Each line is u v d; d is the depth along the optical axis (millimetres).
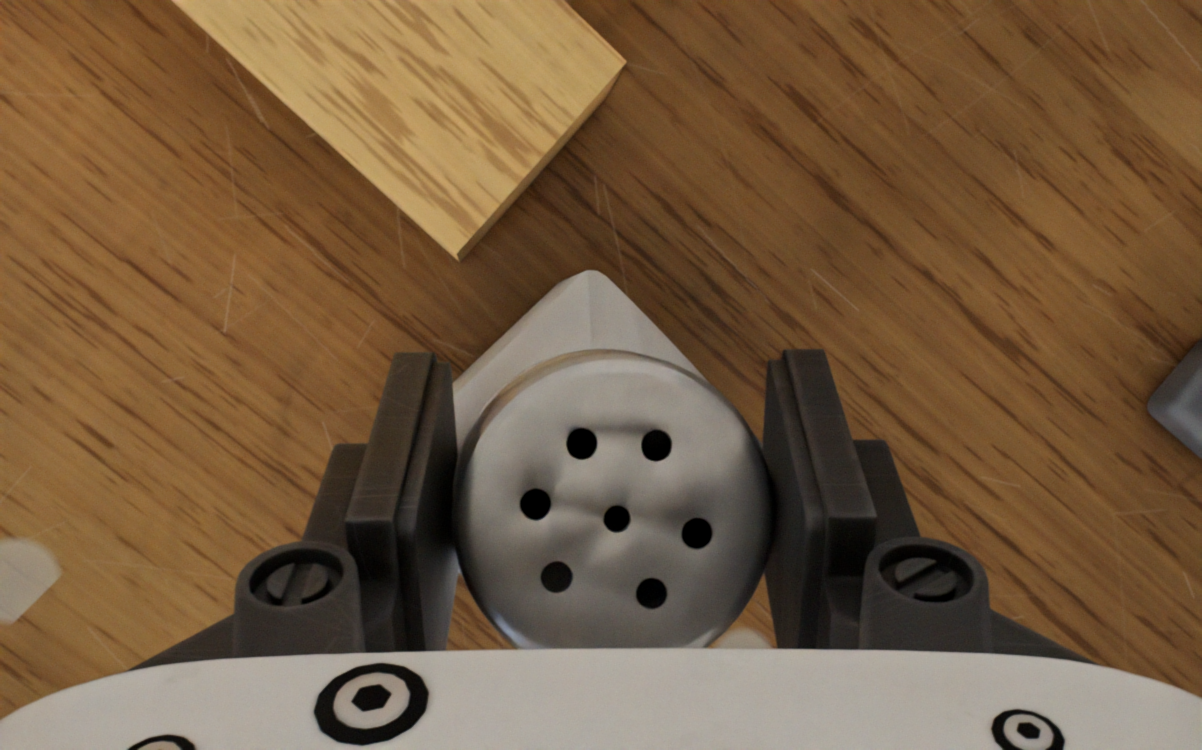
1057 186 257
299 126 243
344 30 208
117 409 243
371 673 98
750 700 96
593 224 249
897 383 256
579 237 249
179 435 244
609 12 247
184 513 245
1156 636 264
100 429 243
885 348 256
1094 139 257
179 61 241
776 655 100
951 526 259
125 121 241
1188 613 264
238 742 93
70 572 244
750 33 250
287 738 93
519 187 224
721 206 251
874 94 253
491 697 96
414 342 247
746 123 251
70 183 240
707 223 251
